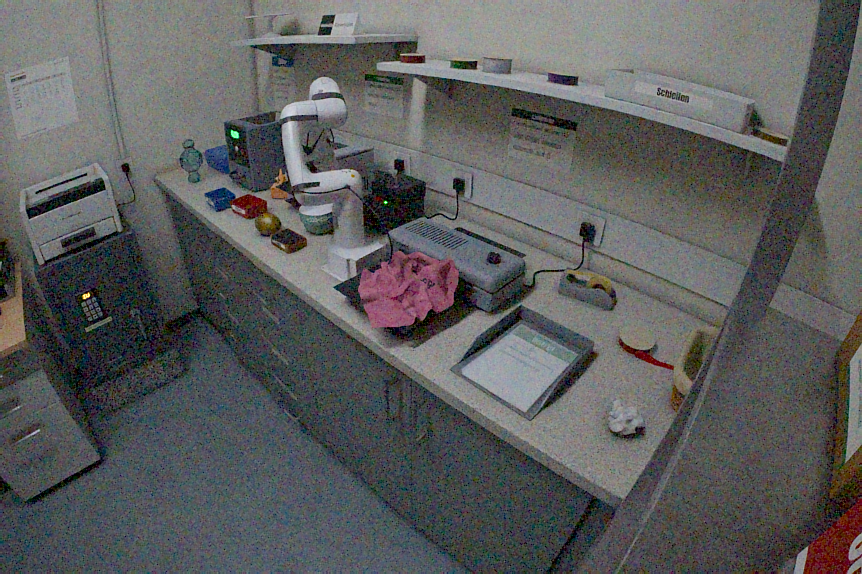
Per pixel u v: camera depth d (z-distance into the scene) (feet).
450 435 3.150
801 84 2.242
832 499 0.620
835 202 2.362
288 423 5.936
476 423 2.867
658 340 3.218
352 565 4.244
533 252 4.346
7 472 3.624
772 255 1.099
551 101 3.688
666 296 3.649
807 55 2.126
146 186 6.159
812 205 2.499
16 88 3.957
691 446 0.793
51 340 5.306
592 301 3.589
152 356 5.966
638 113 2.563
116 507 4.348
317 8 5.194
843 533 0.434
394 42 4.531
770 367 0.988
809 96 0.861
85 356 5.004
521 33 3.583
